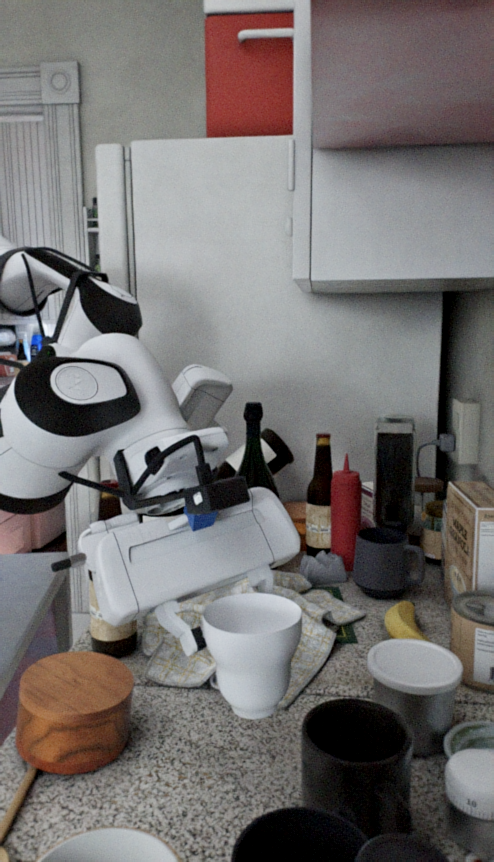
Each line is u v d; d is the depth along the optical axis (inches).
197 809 24.13
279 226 51.50
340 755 23.62
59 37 89.27
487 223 27.09
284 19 50.91
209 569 23.55
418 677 26.63
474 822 21.90
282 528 25.67
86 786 25.34
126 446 24.67
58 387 22.79
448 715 26.92
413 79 18.74
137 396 24.88
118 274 53.42
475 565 35.26
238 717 29.48
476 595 33.84
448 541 40.06
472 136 25.06
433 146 26.82
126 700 26.69
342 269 27.97
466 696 30.99
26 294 43.36
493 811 21.64
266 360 53.32
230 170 51.20
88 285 38.97
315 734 22.86
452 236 27.31
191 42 87.65
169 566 23.04
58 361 23.29
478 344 48.28
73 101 89.42
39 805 24.39
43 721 25.35
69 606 64.06
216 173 51.34
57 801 24.58
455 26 15.24
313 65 17.59
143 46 88.35
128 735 28.32
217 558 23.91
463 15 14.67
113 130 90.53
